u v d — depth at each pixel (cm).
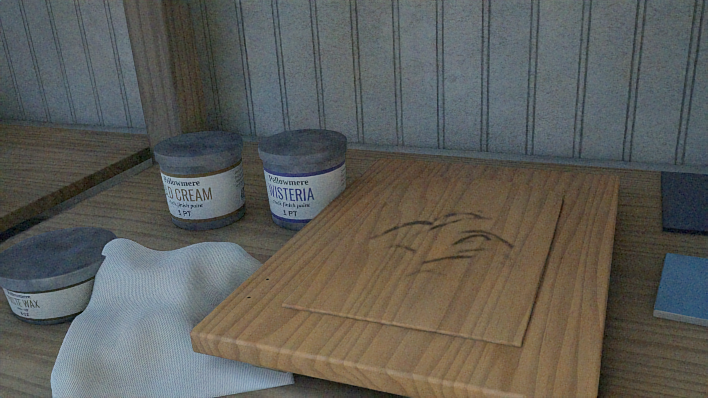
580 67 87.4
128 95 117.4
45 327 57.1
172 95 99.5
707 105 83.4
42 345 54.6
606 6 83.5
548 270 53.8
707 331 51.2
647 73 84.6
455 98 95.3
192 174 71.1
